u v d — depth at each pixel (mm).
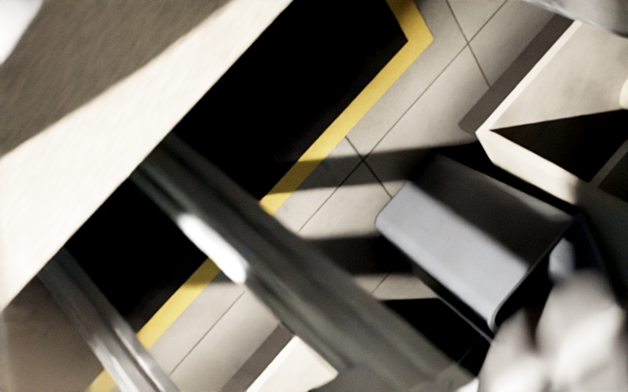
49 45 270
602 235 1699
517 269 1599
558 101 1857
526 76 1775
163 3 287
